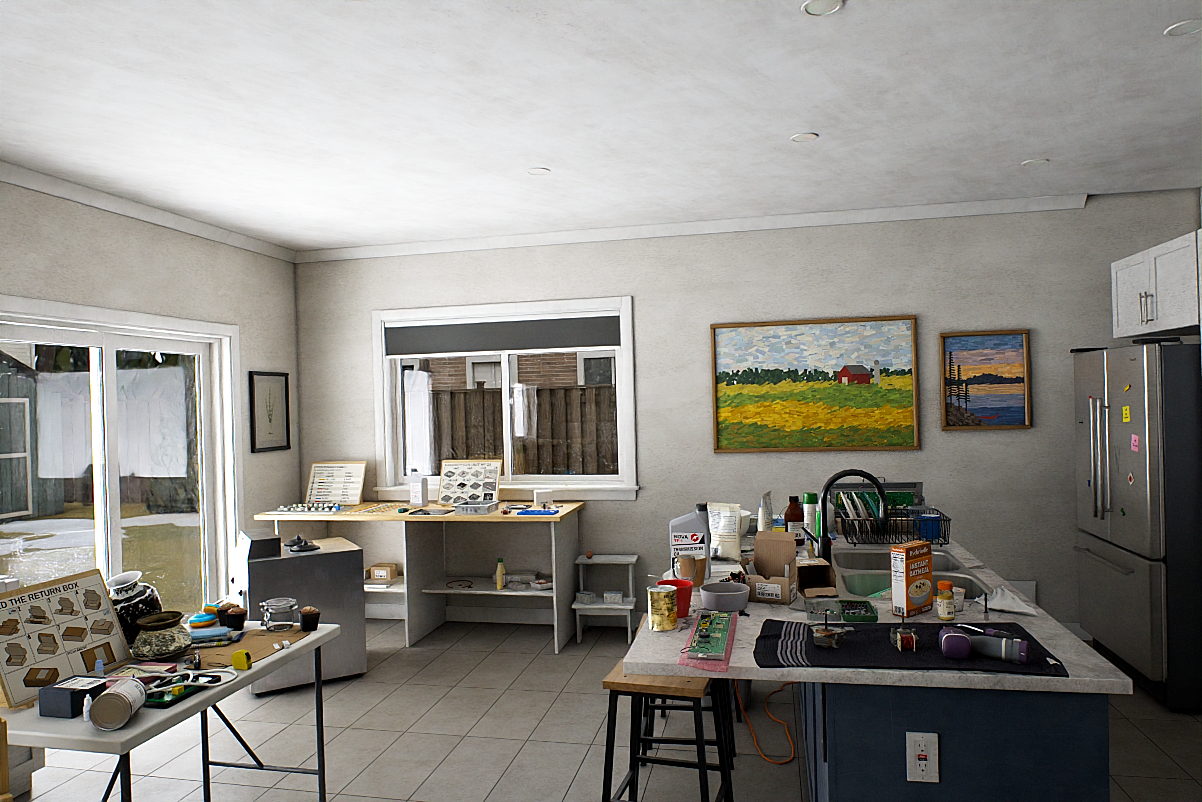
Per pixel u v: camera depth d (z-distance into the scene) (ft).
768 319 17.153
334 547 15.147
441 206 15.366
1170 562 12.139
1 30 7.781
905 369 16.539
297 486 19.392
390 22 7.922
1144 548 12.361
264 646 8.918
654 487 17.705
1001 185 14.888
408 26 8.018
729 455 17.352
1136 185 15.102
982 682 5.782
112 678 7.658
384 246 18.841
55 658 7.659
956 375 16.330
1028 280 16.058
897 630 6.511
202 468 16.791
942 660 6.090
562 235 17.969
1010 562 16.172
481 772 10.938
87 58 8.477
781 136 11.767
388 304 19.018
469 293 18.584
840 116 10.977
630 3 7.683
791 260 17.041
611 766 8.353
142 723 6.791
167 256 15.329
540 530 18.268
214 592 16.990
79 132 10.700
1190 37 8.685
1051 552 16.008
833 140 12.012
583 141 11.758
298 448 19.478
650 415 17.710
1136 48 8.950
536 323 18.320
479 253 18.524
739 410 17.264
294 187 13.733
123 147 11.371
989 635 6.552
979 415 16.243
